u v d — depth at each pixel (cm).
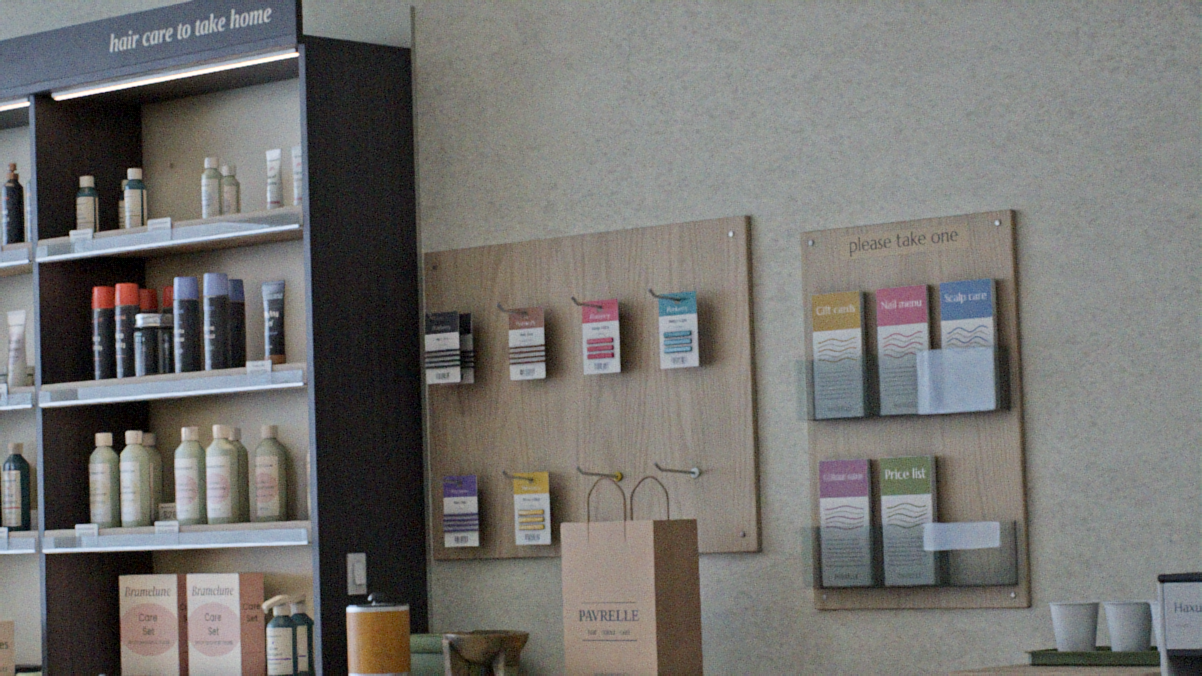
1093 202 486.3
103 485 611.8
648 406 544.4
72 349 620.5
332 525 562.7
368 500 570.0
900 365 506.7
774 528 527.1
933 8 507.6
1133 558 479.9
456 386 575.8
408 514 577.6
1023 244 494.8
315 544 560.3
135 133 636.6
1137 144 481.2
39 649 656.3
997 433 495.6
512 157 569.8
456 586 576.8
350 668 542.0
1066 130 489.9
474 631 539.6
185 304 596.7
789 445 525.3
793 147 526.3
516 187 569.0
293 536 564.2
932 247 504.9
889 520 506.5
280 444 598.9
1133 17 482.2
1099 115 485.9
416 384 581.4
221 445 588.8
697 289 537.6
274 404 609.4
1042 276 492.3
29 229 628.0
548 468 559.9
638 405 545.9
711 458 534.6
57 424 616.4
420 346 582.9
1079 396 487.2
